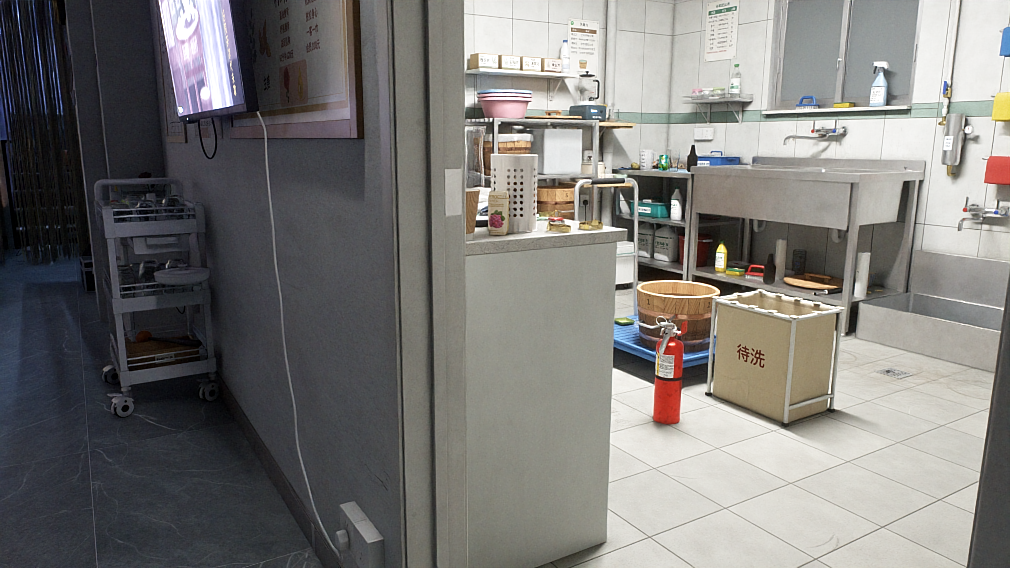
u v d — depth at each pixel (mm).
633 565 1803
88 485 2208
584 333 1748
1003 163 3597
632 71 5418
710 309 3176
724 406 2883
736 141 5137
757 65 4920
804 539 1923
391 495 1309
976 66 3747
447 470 1310
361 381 1423
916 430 2650
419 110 1162
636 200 3768
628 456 2424
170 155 3726
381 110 1170
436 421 1266
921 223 4070
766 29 4830
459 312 1267
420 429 1265
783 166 4732
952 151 3796
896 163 4140
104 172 4049
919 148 4039
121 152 3911
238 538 1918
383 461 1357
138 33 3858
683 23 5460
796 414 2727
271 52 1741
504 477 1693
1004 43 3541
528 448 1716
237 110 1651
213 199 2716
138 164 3964
